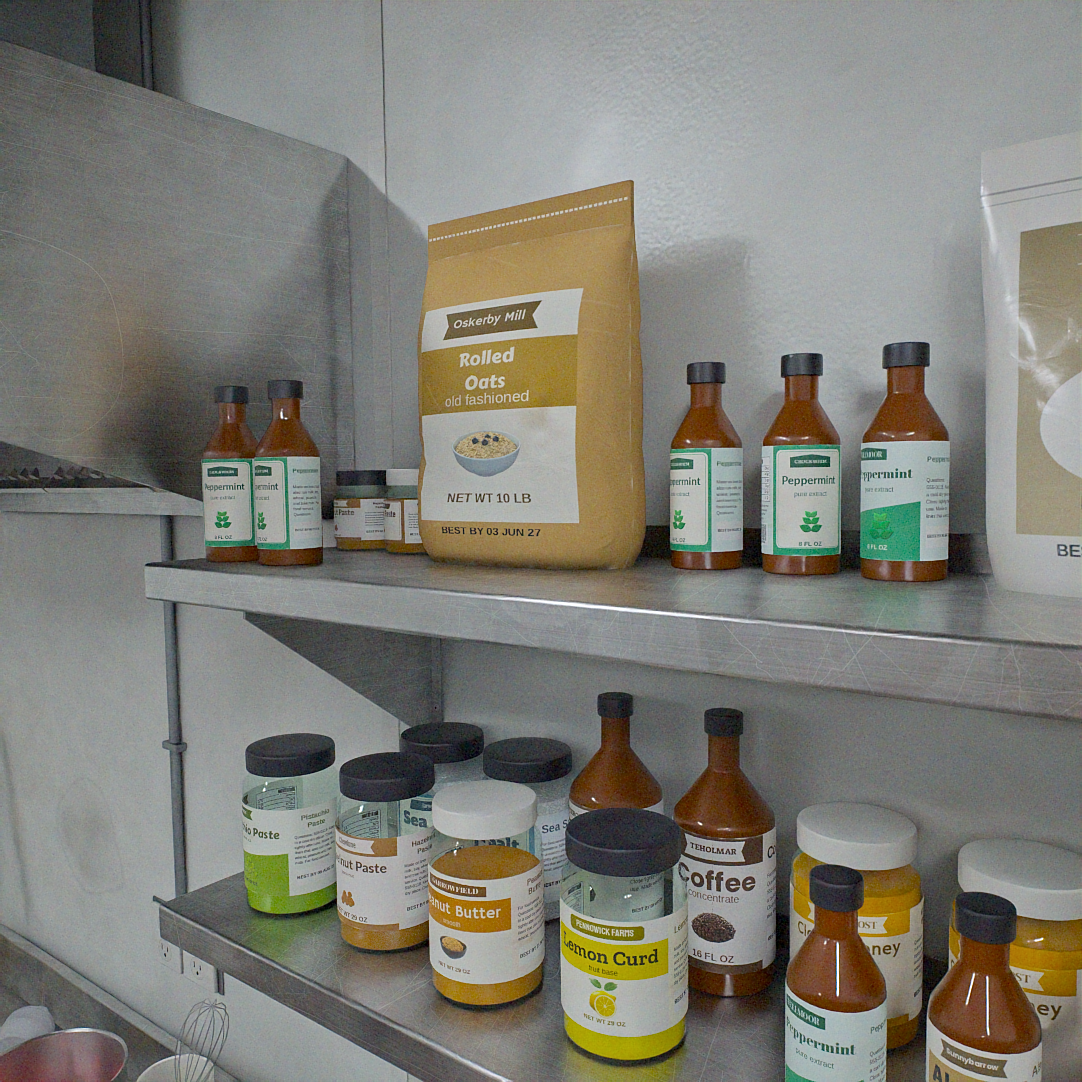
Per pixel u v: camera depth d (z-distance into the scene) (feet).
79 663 5.107
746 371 2.584
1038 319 1.843
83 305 2.756
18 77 2.595
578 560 2.431
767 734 2.611
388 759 2.766
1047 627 1.461
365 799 2.586
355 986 2.434
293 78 3.697
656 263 2.738
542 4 2.933
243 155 3.169
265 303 3.256
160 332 2.951
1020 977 1.867
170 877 4.651
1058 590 1.823
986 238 1.945
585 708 2.997
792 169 2.468
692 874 2.375
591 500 2.389
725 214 2.594
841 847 2.118
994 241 1.930
